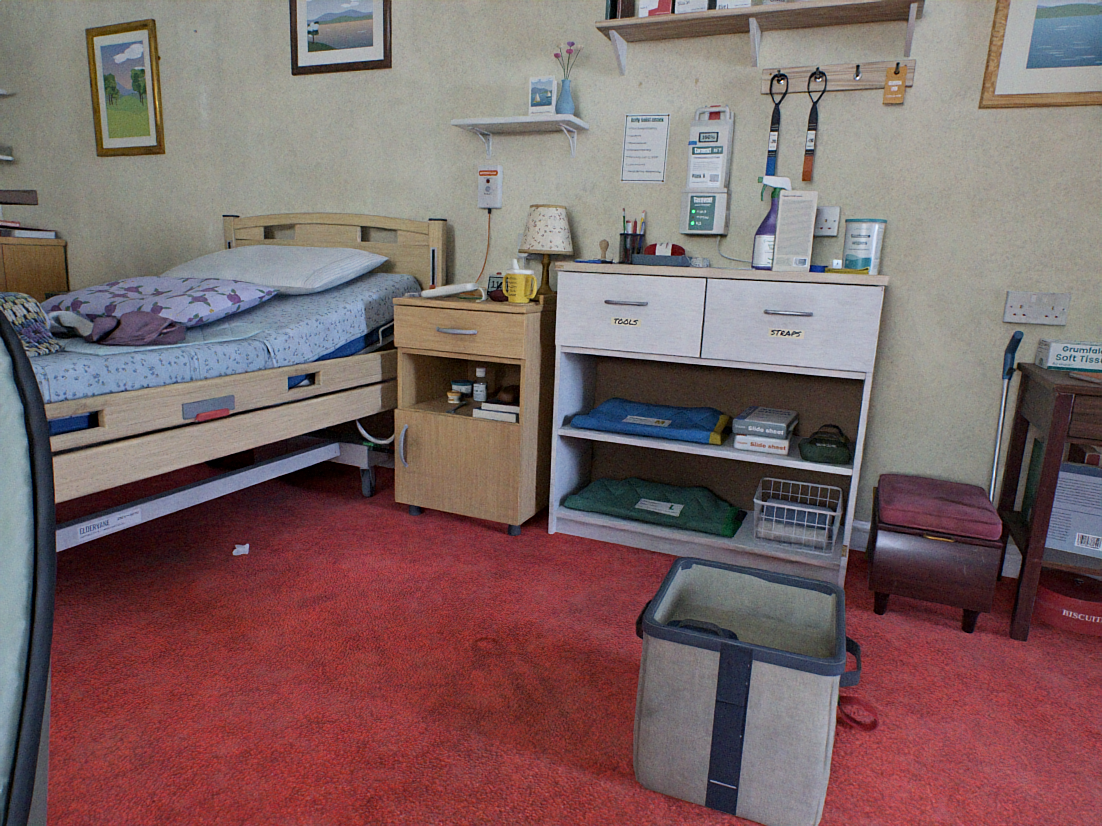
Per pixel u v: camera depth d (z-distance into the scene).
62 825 1.076
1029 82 1.904
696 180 2.211
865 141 2.085
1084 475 1.719
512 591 1.896
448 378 2.583
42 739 0.317
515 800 1.163
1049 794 1.226
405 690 1.445
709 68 2.218
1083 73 1.856
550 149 2.465
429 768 1.227
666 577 1.303
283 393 1.968
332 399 2.155
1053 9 1.858
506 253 2.598
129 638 1.594
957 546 1.727
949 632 1.773
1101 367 1.817
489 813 1.133
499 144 2.536
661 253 2.184
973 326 2.058
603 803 1.164
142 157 3.223
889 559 1.793
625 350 2.087
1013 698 1.504
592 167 2.418
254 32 2.866
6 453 0.344
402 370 2.315
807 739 1.072
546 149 2.470
